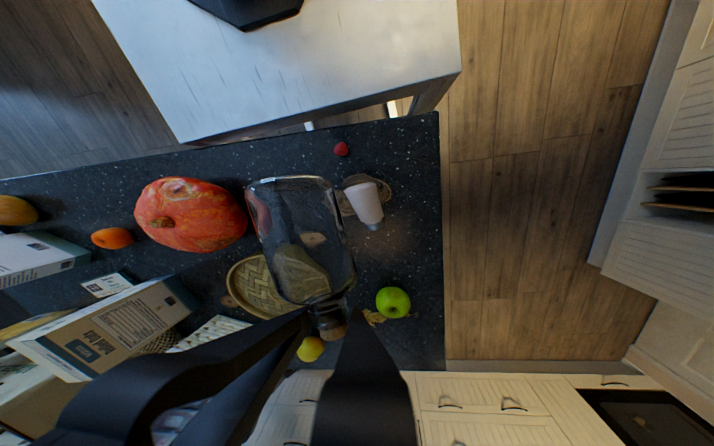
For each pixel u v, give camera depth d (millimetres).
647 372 1501
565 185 1129
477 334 1690
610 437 1198
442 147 1103
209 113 313
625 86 925
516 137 1051
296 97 293
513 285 1447
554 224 1230
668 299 890
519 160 1096
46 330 313
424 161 327
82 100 1168
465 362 1820
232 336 72
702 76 713
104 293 528
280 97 295
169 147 1241
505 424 1315
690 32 725
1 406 389
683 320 1272
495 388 1531
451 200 1224
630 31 847
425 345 518
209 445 57
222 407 66
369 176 345
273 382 76
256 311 462
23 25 1035
